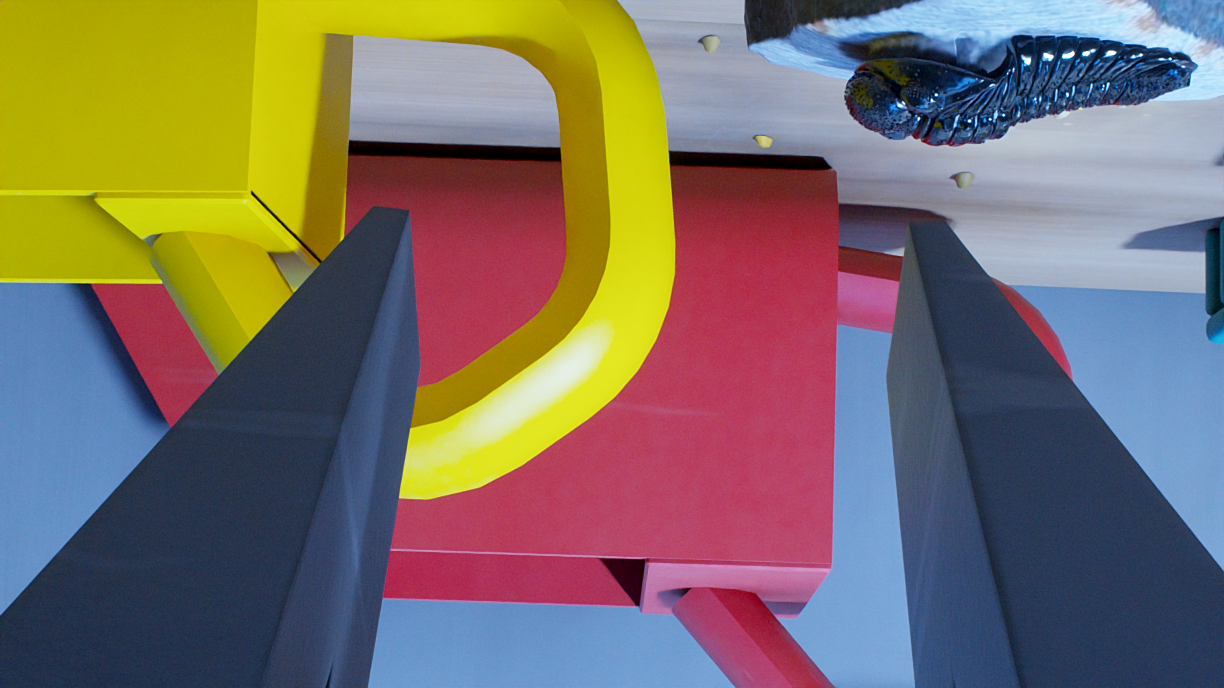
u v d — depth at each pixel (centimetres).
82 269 46.7
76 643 9.8
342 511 10.9
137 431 69.8
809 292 56.6
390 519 12.1
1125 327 71.5
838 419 70.8
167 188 40.5
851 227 64.3
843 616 69.9
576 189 42.0
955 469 10.8
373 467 11.5
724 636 59.2
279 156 42.2
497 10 42.7
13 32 41.2
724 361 56.3
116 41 41.0
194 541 10.2
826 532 55.7
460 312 56.5
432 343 56.4
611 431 56.1
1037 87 41.7
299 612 10.3
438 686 69.1
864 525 70.3
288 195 42.8
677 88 53.7
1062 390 10.9
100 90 40.9
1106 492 10.4
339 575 11.0
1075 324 71.5
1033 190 60.4
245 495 10.4
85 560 10.1
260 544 10.2
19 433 69.6
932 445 11.3
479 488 55.9
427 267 56.6
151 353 56.3
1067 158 57.7
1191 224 62.9
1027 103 42.1
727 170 57.8
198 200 40.5
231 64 40.7
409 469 41.6
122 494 10.4
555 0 42.2
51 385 69.9
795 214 56.9
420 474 41.7
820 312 56.5
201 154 40.5
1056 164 58.2
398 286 11.6
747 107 54.8
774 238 56.8
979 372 10.9
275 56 41.9
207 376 56.2
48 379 69.9
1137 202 61.1
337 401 10.8
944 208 62.2
